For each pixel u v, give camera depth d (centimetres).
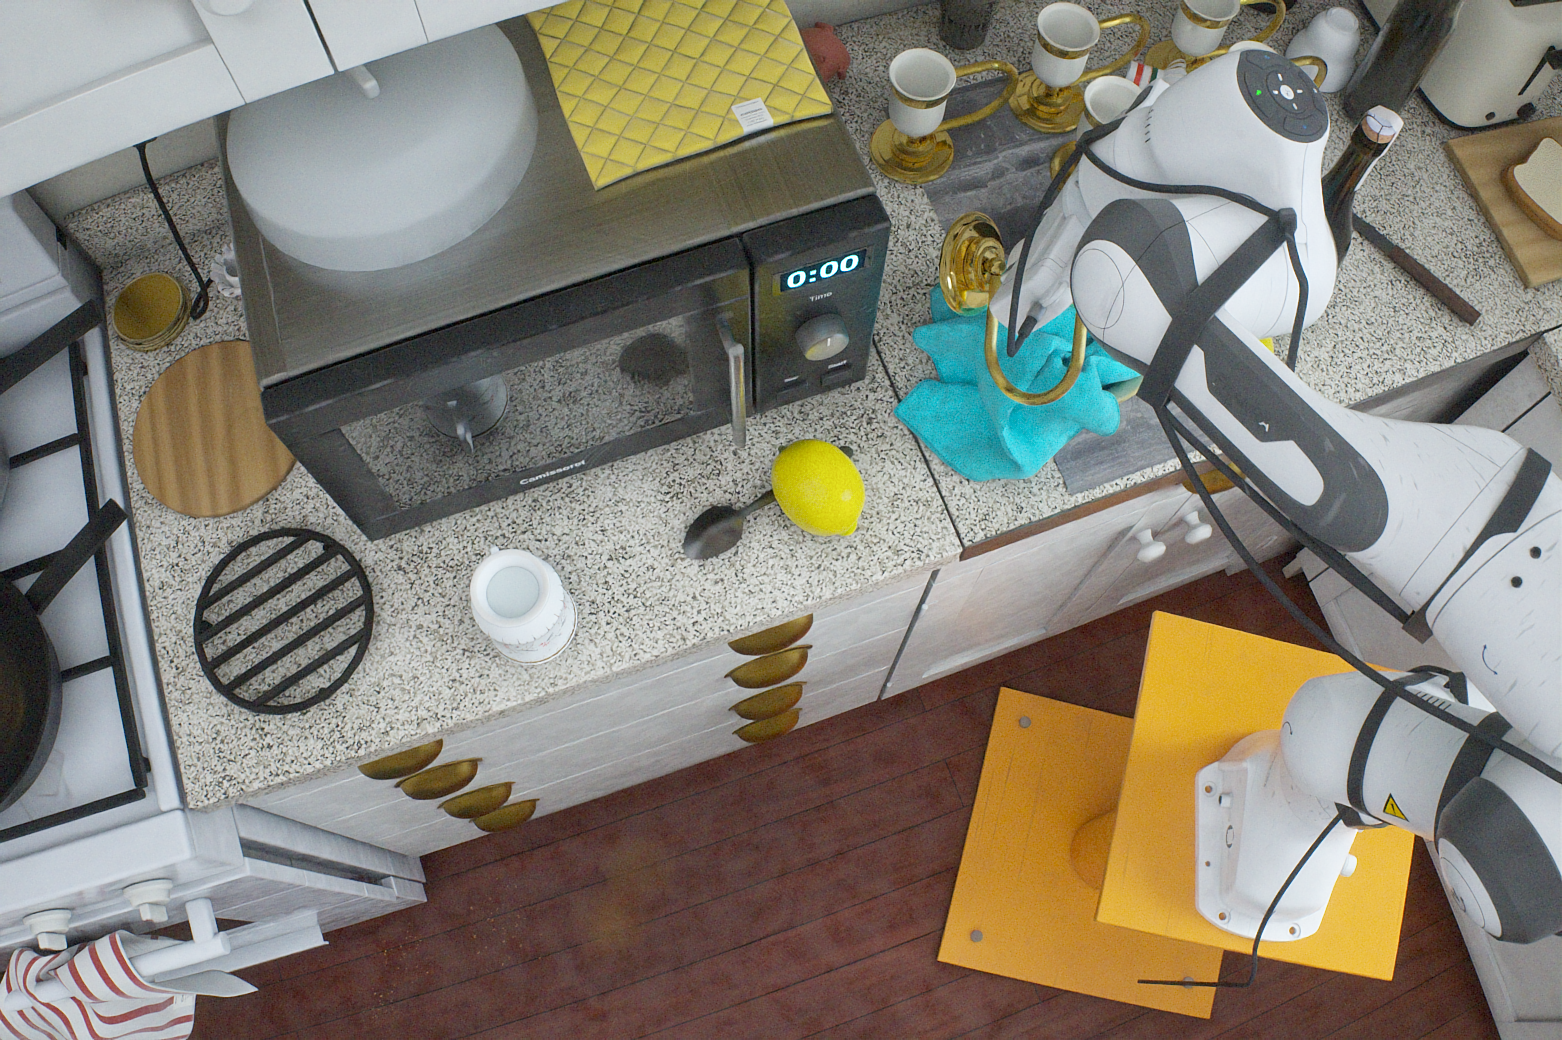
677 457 118.0
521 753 139.8
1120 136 81.0
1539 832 58.3
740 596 113.1
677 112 96.4
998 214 127.9
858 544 114.9
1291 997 183.0
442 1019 182.4
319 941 166.4
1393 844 122.6
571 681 110.2
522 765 145.9
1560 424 127.7
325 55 73.1
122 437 118.8
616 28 99.8
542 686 110.0
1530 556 57.2
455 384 92.8
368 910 173.5
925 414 118.7
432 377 90.6
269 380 88.9
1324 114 71.2
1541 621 56.1
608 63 98.5
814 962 186.3
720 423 116.6
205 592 110.8
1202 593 207.9
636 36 99.5
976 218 104.9
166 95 70.6
